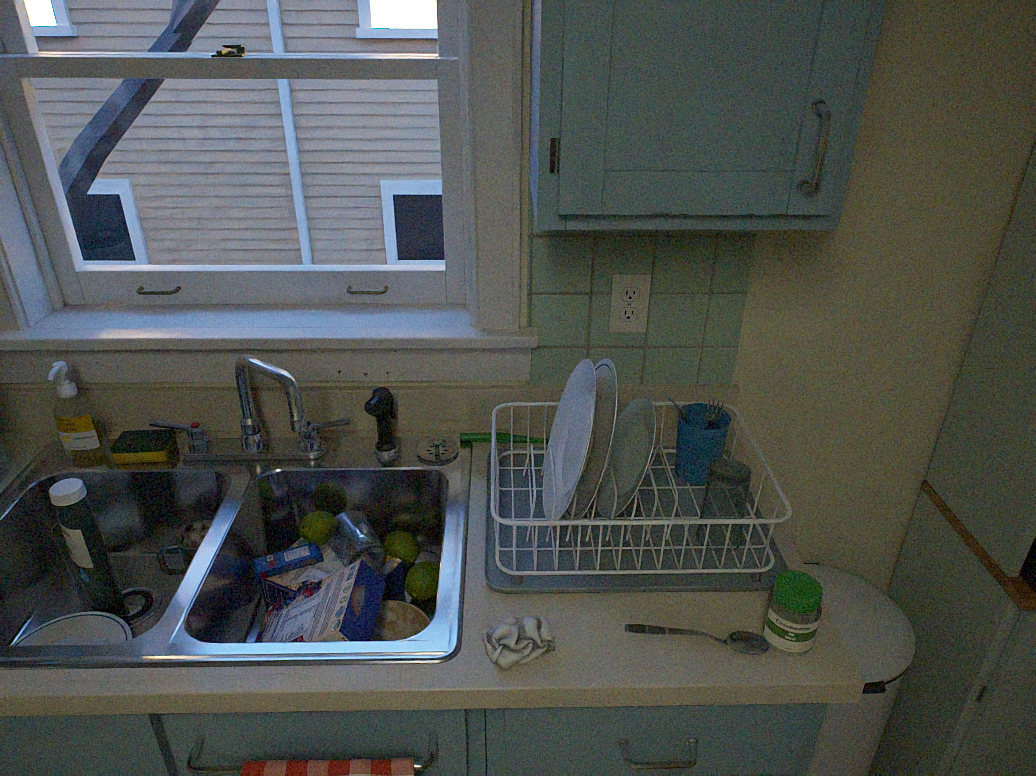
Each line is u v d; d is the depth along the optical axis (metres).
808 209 0.950
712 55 0.868
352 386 1.421
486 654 0.977
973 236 1.312
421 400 1.422
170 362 1.377
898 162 1.247
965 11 1.140
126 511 1.362
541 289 1.337
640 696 0.944
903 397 1.468
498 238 1.280
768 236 1.304
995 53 1.170
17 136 1.289
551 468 1.242
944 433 1.473
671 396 1.431
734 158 0.925
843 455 1.531
